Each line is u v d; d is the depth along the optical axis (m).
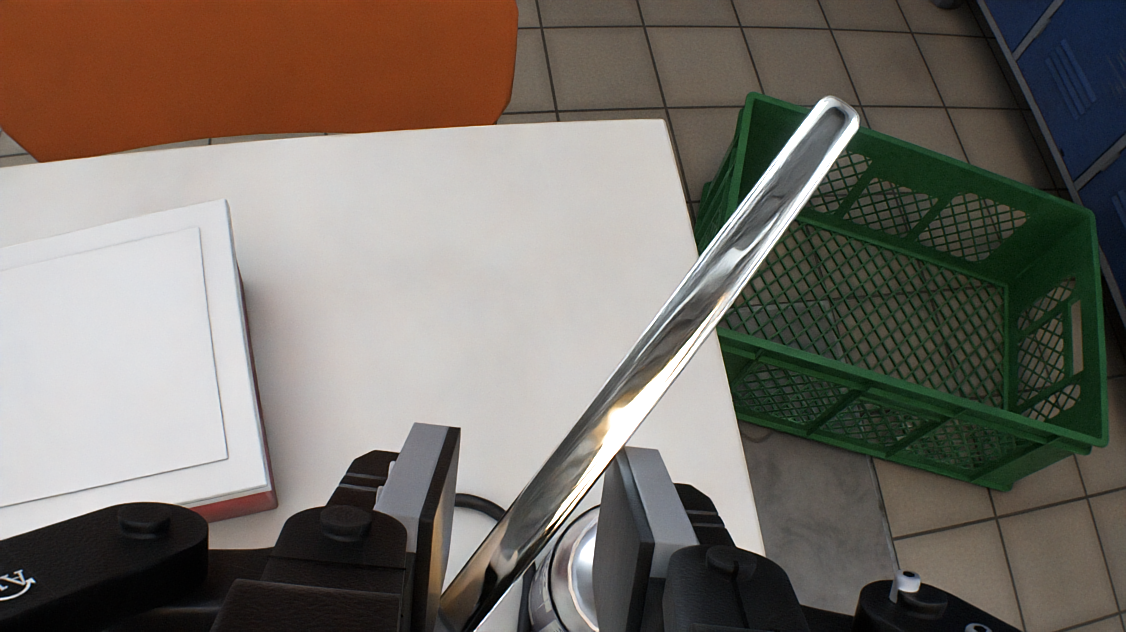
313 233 0.494
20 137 0.613
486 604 0.113
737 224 0.126
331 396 0.454
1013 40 1.500
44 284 0.380
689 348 0.121
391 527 0.082
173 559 0.069
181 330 0.380
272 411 0.446
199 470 0.356
